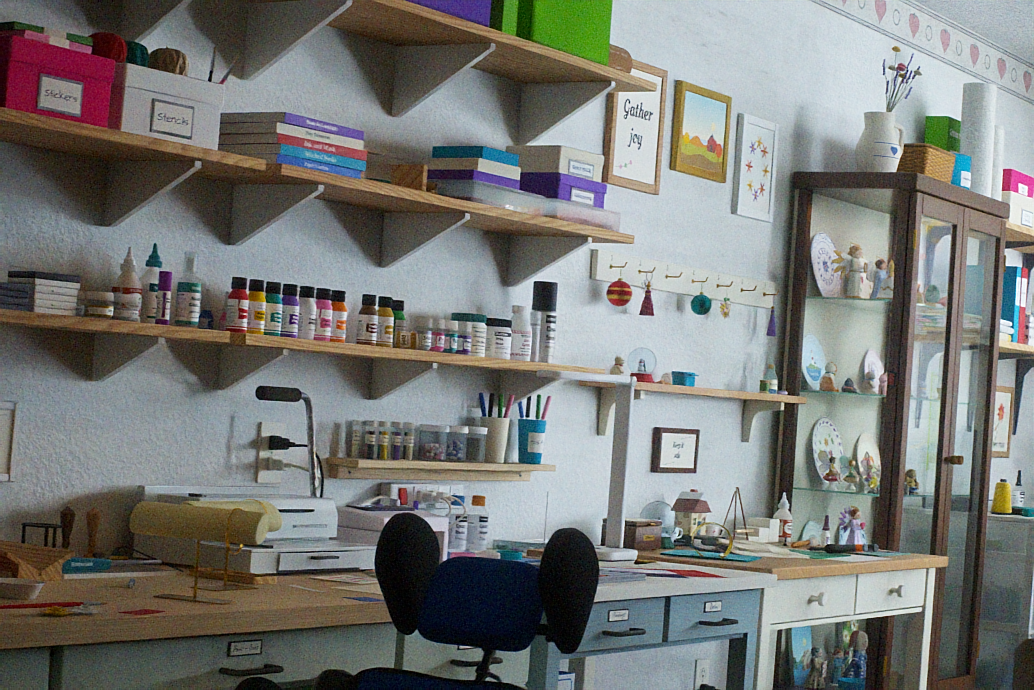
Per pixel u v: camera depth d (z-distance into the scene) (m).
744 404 5.514
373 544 3.886
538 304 4.538
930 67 6.459
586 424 4.865
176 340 3.712
